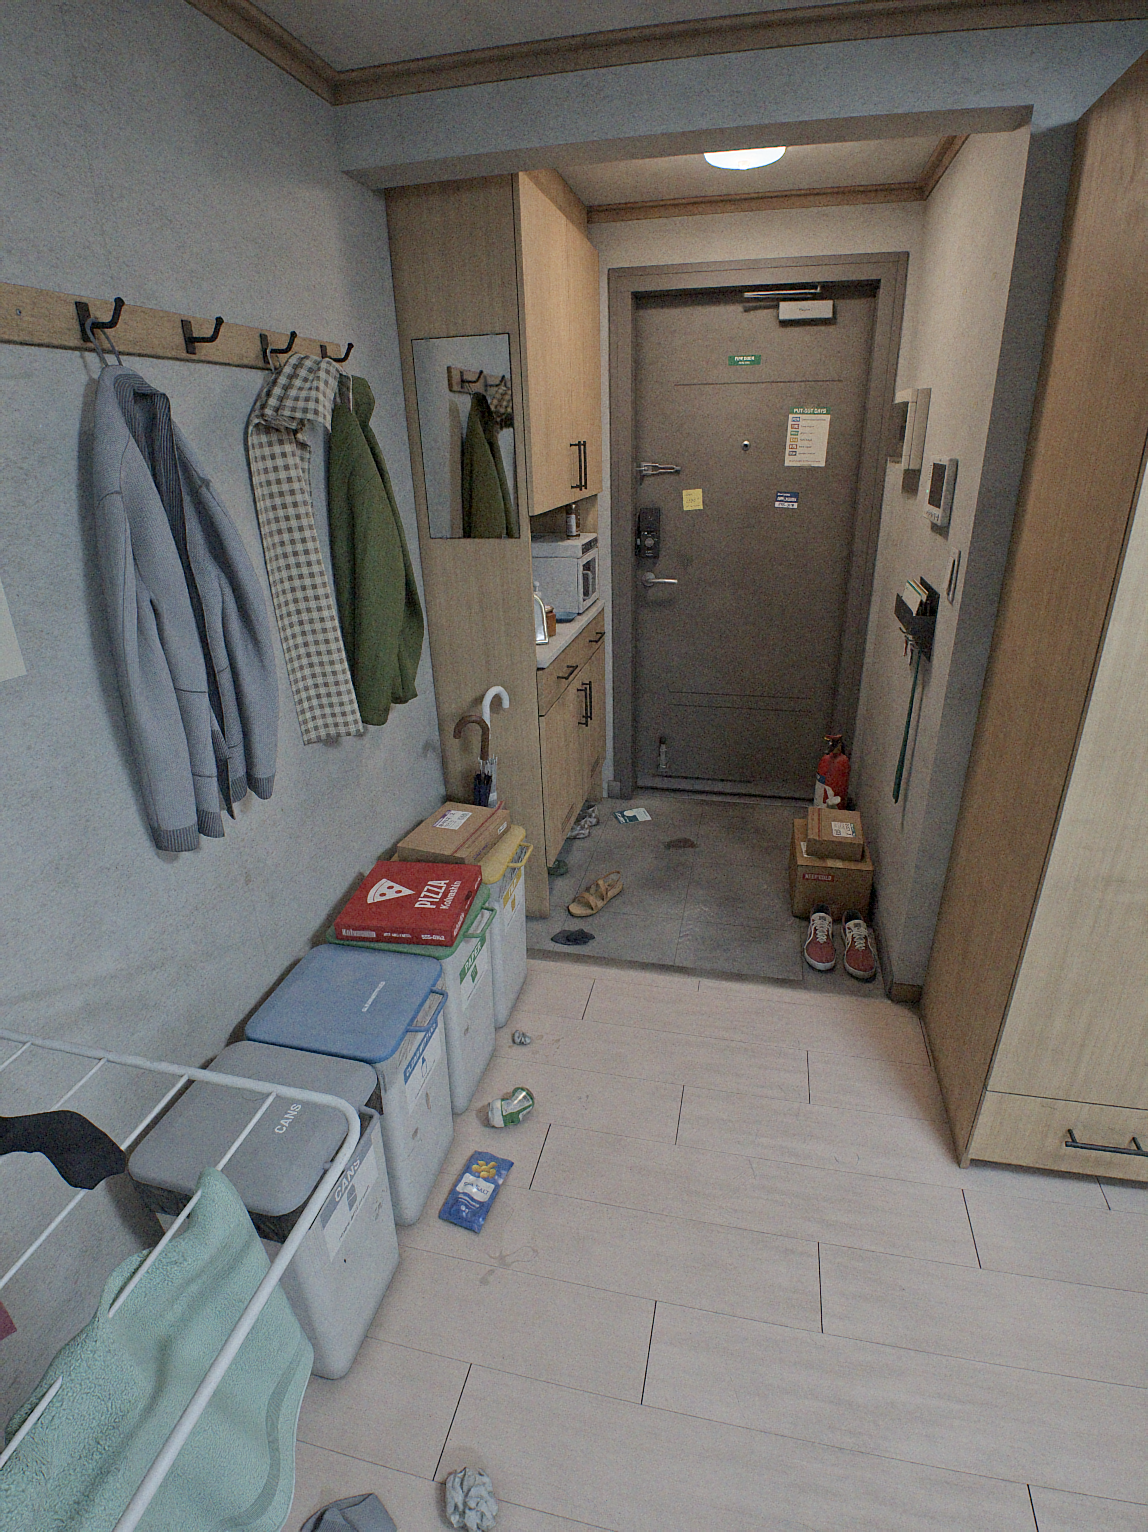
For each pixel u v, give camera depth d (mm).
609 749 3405
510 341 1921
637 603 3225
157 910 1292
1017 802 1500
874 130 1485
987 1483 1141
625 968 2360
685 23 1380
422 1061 1540
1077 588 1273
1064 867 1322
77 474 1074
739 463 2915
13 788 1013
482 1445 1218
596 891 2753
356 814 1952
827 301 2596
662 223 2554
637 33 1406
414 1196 1563
